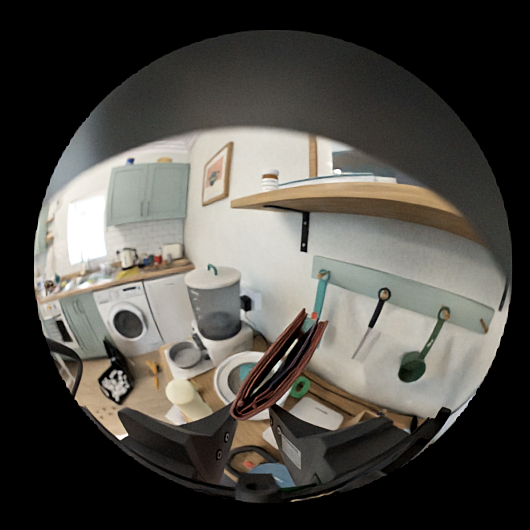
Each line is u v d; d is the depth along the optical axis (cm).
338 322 35.2
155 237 143.6
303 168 34.5
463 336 8.8
